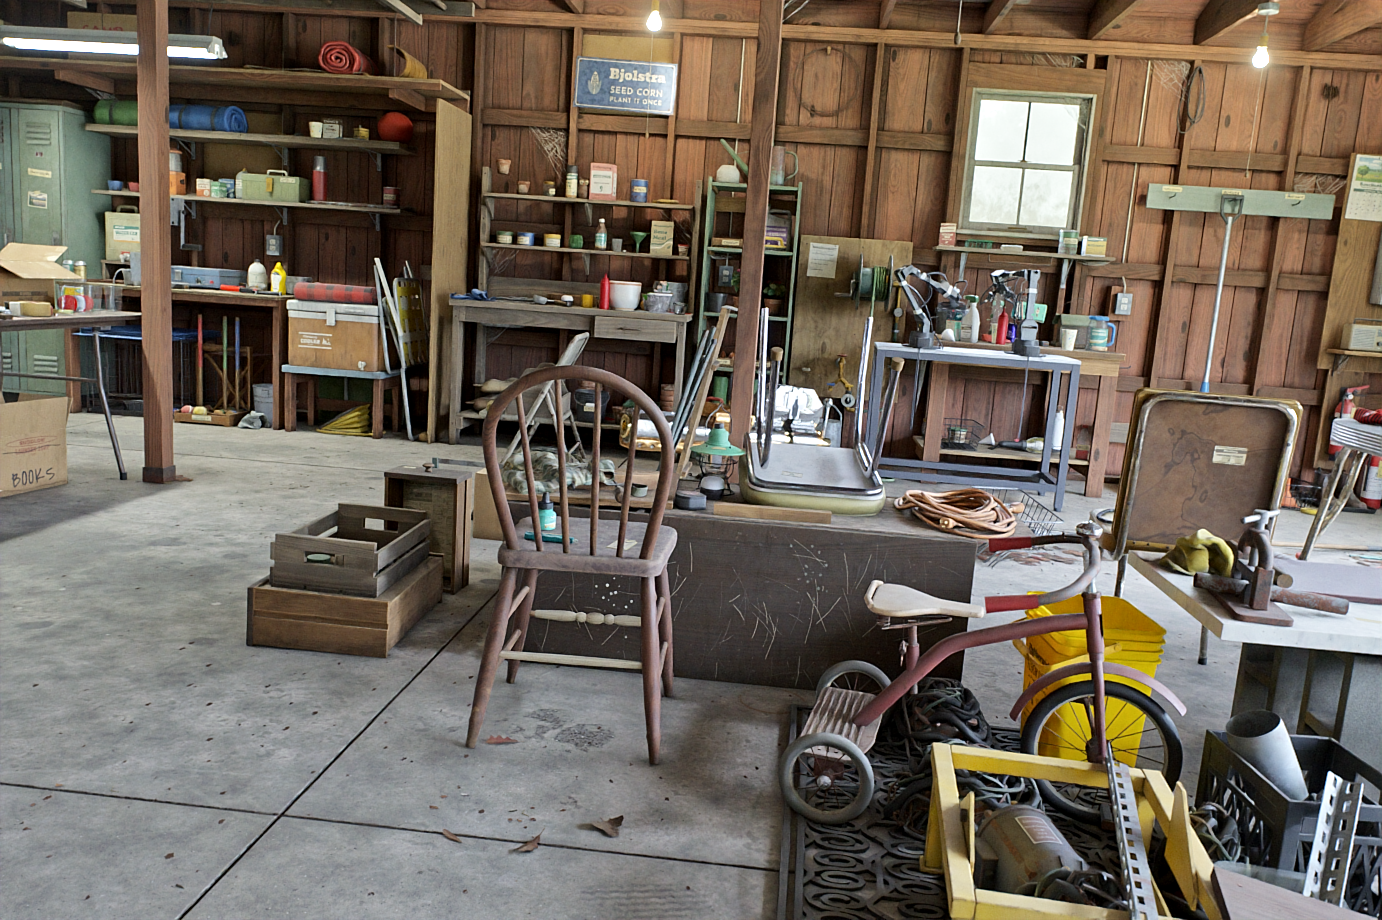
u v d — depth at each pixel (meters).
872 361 6.027
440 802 2.110
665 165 6.633
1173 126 6.334
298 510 4.443
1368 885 1.835
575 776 2.259
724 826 2.094
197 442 5.839
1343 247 6.256
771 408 2.821
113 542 3.777
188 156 6.890
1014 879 1.708
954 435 6.137
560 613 2.676
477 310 6.194
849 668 2.498
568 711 2.593
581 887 1.851
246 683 2.625
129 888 1.756
